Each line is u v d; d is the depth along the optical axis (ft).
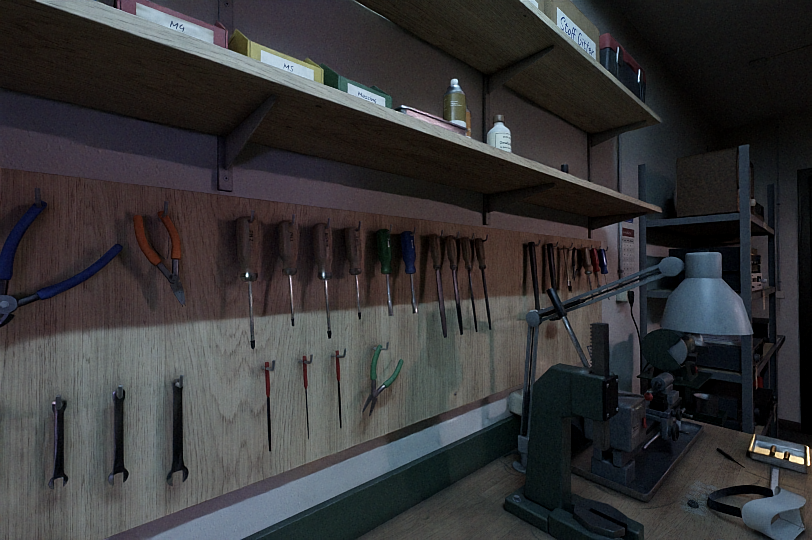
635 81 4.534
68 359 1.619
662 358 5.150
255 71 1.423
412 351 2.950
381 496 2.749
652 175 7.255
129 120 1.828
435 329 3.124
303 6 2.444
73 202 1.635
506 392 3.922
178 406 1.825
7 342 1.500
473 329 3.457
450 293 3.253
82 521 1.644
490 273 3.639
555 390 2.724
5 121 1.552
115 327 1.727
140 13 1.277
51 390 1.583
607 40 4.013
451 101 2.603
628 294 5.860
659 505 2.968
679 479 3.335
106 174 1.768
